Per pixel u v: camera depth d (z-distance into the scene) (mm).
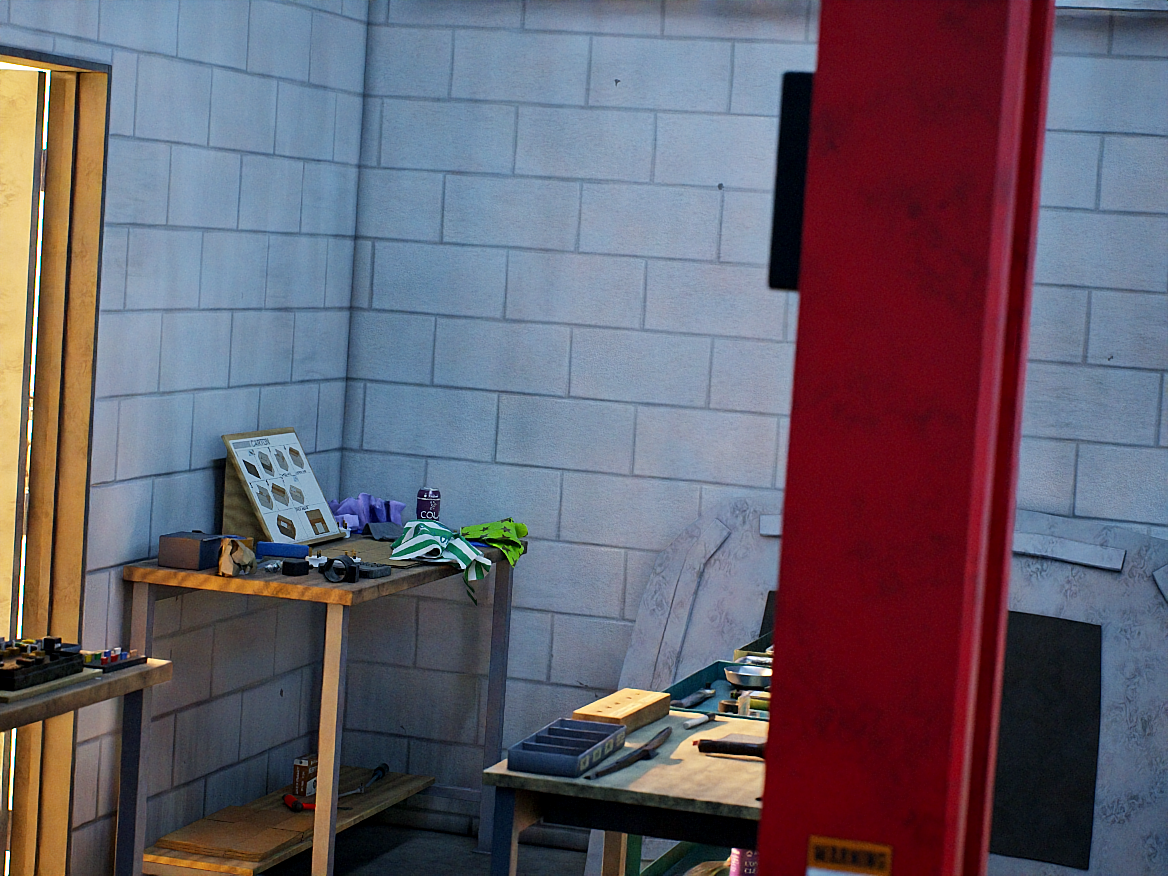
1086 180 6931
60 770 6149
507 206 7406
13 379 6079
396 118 7490
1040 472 7006
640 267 7302
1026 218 2903
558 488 7405
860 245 2742
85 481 6091
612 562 7370
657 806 4156
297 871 7006
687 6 7224
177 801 6719
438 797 7560
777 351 7200
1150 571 6844
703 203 7240
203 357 6640
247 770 7129
